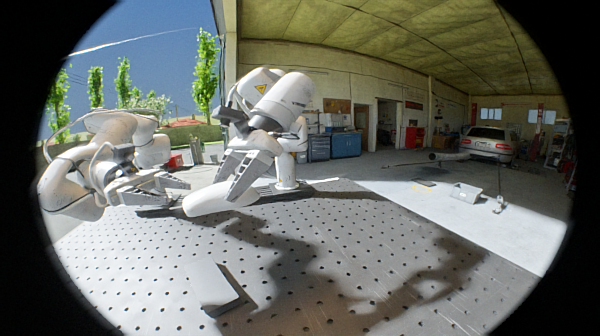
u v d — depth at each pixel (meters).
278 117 0.235
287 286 0.312
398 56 4.355
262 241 0.486
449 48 3.129
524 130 5.136
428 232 0.463
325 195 0.840
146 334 0.124
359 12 2.331
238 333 0.180
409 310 0.211
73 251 0.242
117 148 0.170
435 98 6.279
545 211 0.998
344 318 0.220
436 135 6.606
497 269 0.233
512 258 0.663
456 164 3.695
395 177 2.947
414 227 0.505
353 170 3.540
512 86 4.259
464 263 0.293
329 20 2.636
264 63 3.766
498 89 5.184
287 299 0.274
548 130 3.862
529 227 0.887
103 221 0.461
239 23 2.507
